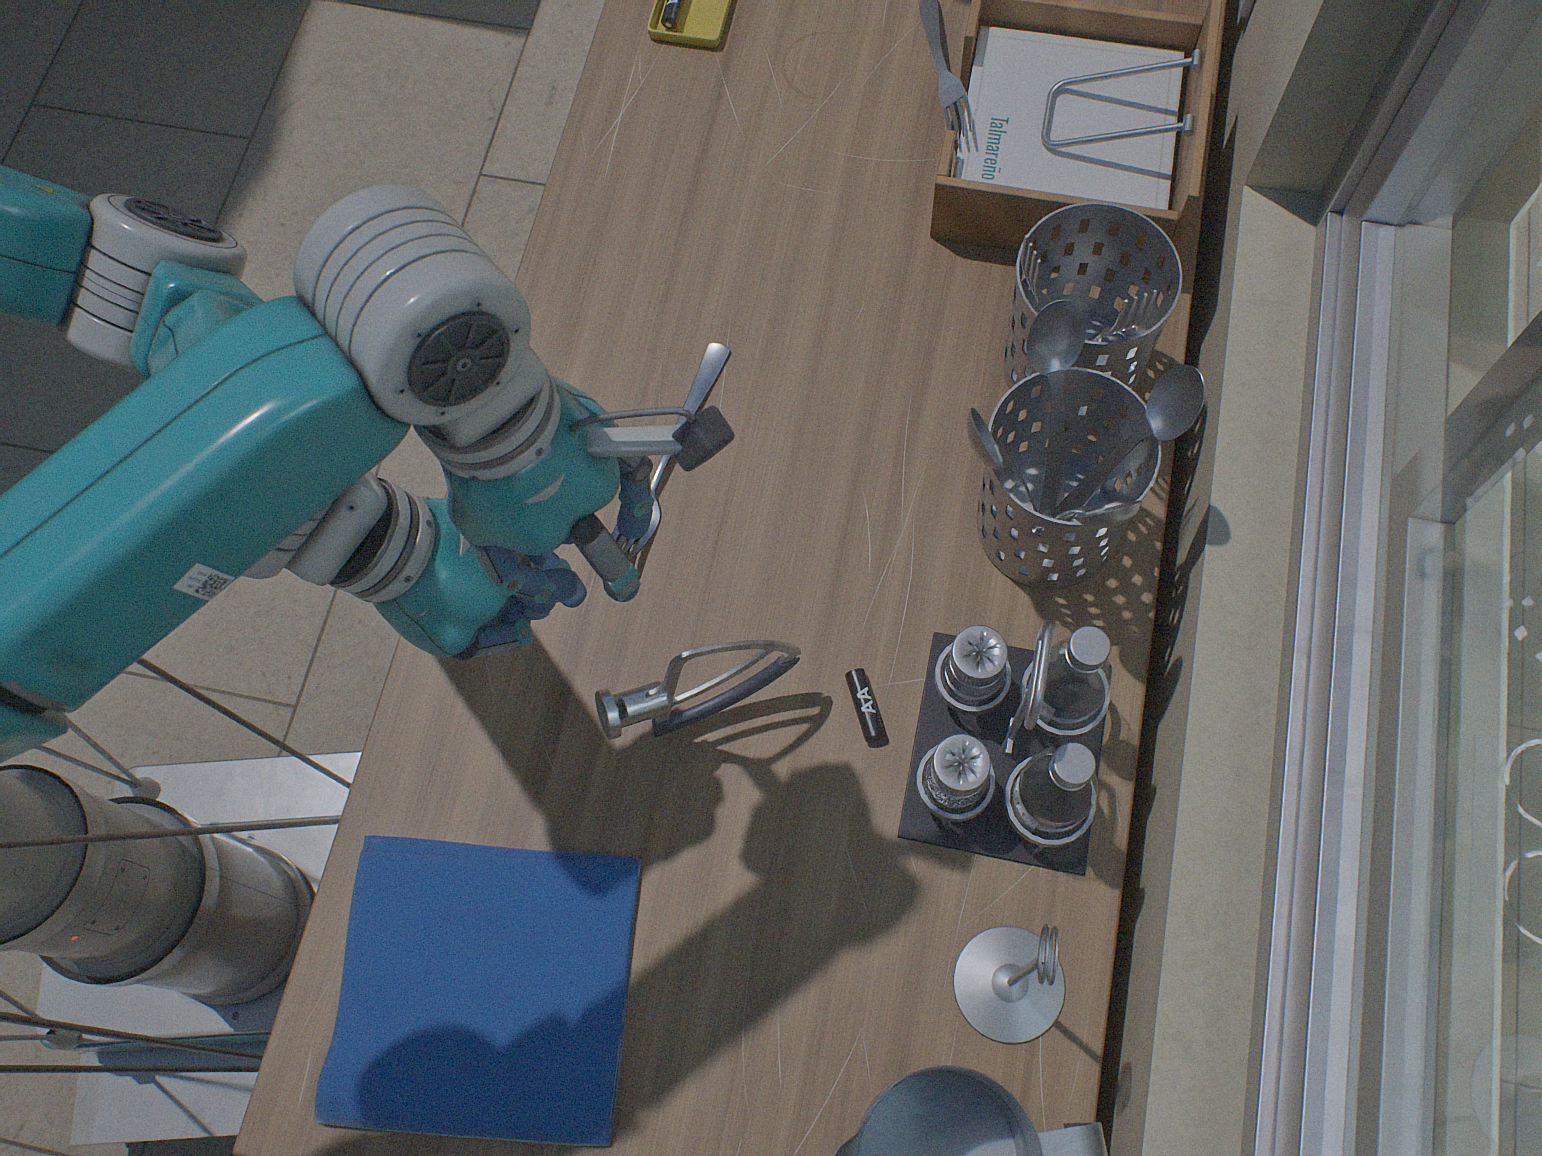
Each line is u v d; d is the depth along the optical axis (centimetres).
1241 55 116.6
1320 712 82.4
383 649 193.5
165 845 127.3
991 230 106.6
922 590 98.3
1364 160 93.8
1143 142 106.4
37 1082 174.0
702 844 92.2
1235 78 117.7
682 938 90.0
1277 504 94.3
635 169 112.7
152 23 237.2
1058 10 108.8
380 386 48.8
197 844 132.3
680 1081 86.8
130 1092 160.4
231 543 49.8
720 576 99.2
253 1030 152.2
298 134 227.2
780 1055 87.1
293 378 48.2
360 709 190.4
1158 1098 80.8
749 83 115.4
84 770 188.7
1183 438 111.1
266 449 47.9
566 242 110.3
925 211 110.1
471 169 223.3
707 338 106.5
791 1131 85.5
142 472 47.5
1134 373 96.7
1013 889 90.4
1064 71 109.2
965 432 102.7
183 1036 152.5
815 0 118.4
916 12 117.5
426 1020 88.1
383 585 68.4
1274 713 88.9
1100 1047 86.6
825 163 112.2
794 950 89.5
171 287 77.8
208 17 237.2
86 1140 159.4
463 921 90.3
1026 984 87.3
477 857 91.7
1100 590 97.8
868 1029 87.5
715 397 104.6
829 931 89.8
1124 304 84.3
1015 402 91.5
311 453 49.3
